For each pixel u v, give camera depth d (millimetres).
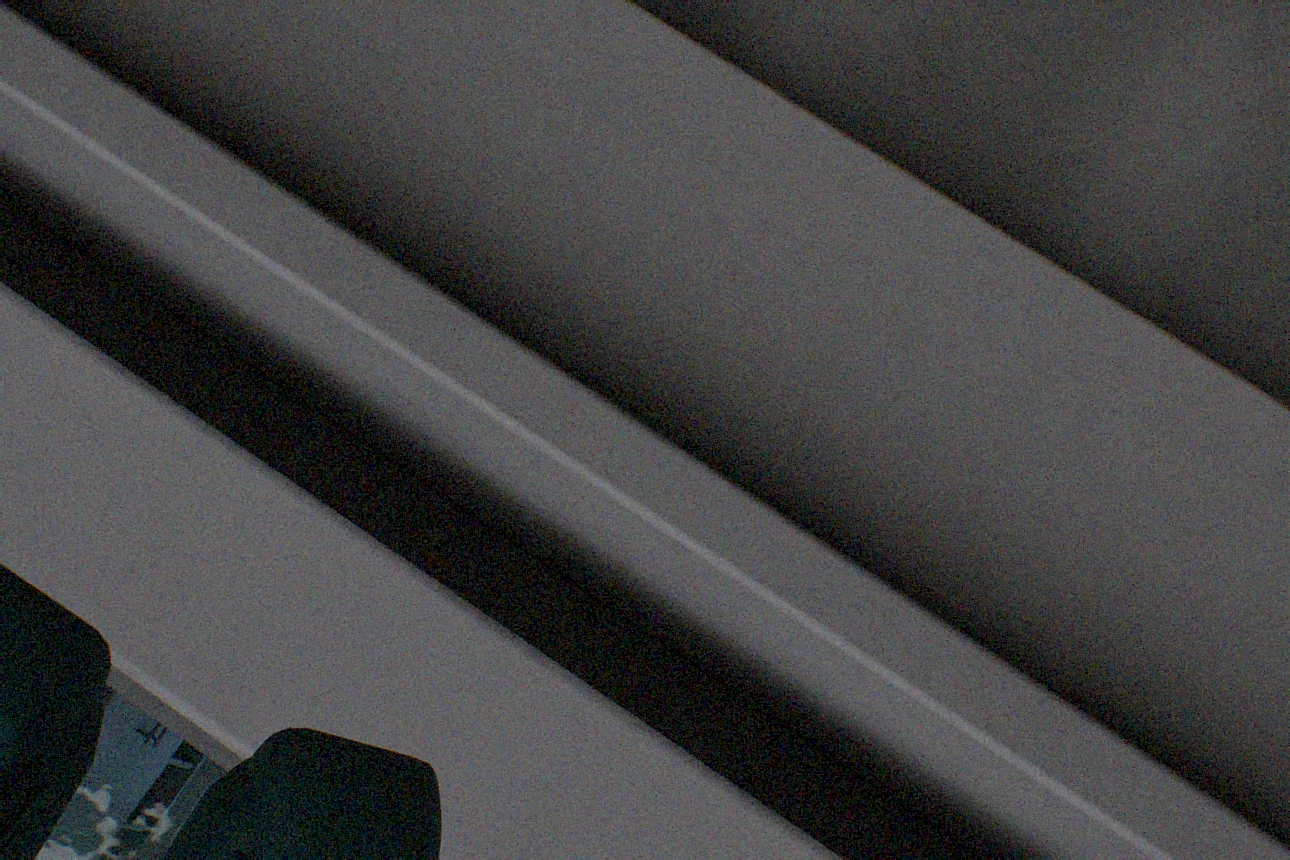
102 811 5465
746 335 366
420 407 380
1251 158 398
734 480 360
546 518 426
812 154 373
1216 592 352
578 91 378
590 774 382
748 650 413
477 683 387
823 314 366
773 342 365
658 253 370
